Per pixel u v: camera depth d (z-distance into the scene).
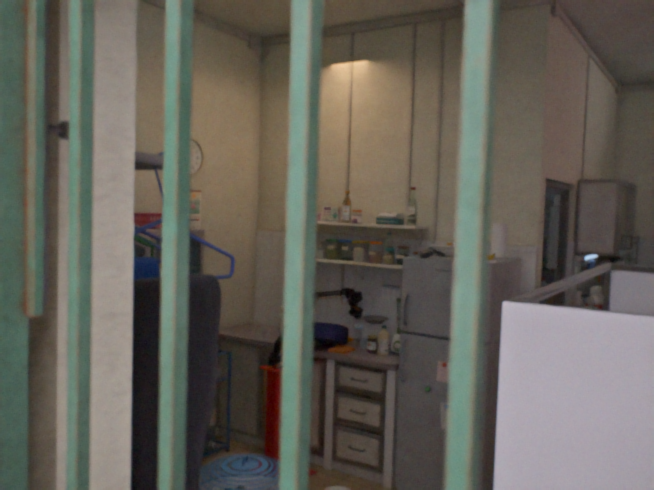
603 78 5.873
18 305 0.578
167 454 0.458
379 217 4.704
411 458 3.863
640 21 4.496
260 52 5.262
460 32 4.314
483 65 0.320
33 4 0.563
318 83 0.389
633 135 6.625
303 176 0.384
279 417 4.244
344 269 4.864
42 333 0.683
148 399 1.020
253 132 5.245
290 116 0.388
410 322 3.842
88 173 0.512
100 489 0.760
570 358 1.069
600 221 5.021
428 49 4.447
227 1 4.343
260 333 4.904
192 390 1.107
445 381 3.722
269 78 5.234
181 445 0.463
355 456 4.238
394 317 4.647
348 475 4.285
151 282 1.049
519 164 4.121
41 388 0.685
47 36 0.587
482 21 0.320
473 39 0.323
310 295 0.395
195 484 1.095
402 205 4.597
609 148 6.403
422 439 3.817
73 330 0.515
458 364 0.332
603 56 5.494
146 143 4.288
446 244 4.204
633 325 1.014
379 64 4.665
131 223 0.777
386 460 4.105
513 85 4.126
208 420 1.139
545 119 4.104
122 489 0.789
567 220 5.040
